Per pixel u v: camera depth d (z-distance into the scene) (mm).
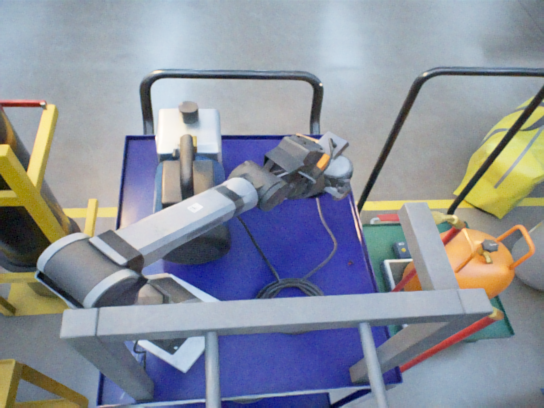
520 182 1894
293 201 1075
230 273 948
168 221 549
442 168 2248
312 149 696
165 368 823
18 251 1284
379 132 2358
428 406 1570
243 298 918
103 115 2243
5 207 1100
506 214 2113
